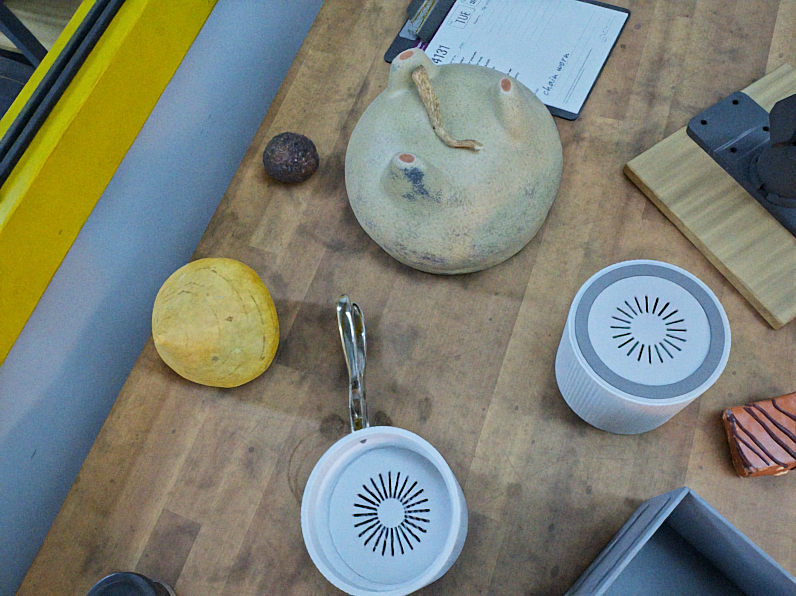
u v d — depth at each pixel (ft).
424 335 1.907
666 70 2.150
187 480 1.844
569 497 1.669
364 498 1.689
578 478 1.684
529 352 1.837
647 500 1.588
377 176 1.775
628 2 2.292
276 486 1.798
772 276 1.760
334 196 2.157
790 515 1.573
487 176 1.686
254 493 1.800
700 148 1.951
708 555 1.510
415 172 1.621
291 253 2.093
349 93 2.324
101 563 1.788
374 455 1.571
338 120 2.282
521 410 1.775
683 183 1.913
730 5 2.218
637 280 1.480
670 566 1.558
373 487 1.541
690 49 2.170
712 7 2.226
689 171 1.926
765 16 2.177
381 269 2.018
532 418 1.762
